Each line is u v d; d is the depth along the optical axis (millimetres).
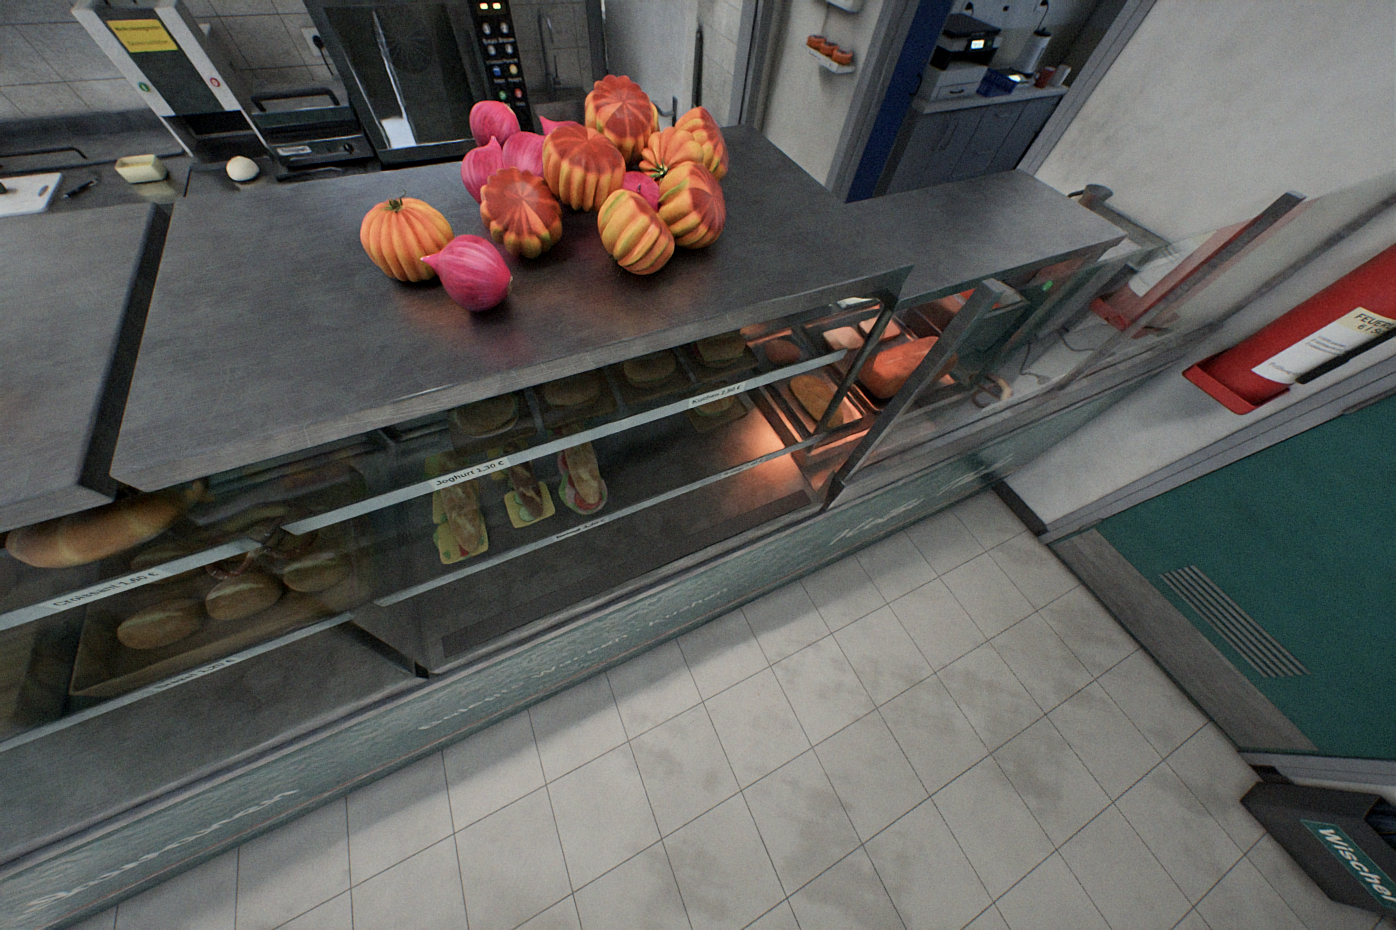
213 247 478
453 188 573
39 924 982
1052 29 3073
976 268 680
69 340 396
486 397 423
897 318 1250
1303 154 1049
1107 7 3024
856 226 583
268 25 1644
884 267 536
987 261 693
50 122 1601
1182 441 1427
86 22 1283
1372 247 1009
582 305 464
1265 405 1238
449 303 453
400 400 384
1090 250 756
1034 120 3084
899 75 2417
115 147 1605
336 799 1345
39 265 446
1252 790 1504
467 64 1546
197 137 1643
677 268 509
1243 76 1088
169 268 456
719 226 498
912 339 1225
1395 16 899
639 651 1536
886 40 1875
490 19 1480
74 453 336
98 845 687
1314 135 1027
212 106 1512
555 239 487
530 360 417
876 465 912
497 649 780
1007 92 2817
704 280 500
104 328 406
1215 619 1504
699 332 478
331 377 391
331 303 442
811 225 578
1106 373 1109
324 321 428
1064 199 822
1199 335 1217
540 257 504
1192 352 1336
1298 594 1305
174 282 445
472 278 396
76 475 327
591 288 480
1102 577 1798
